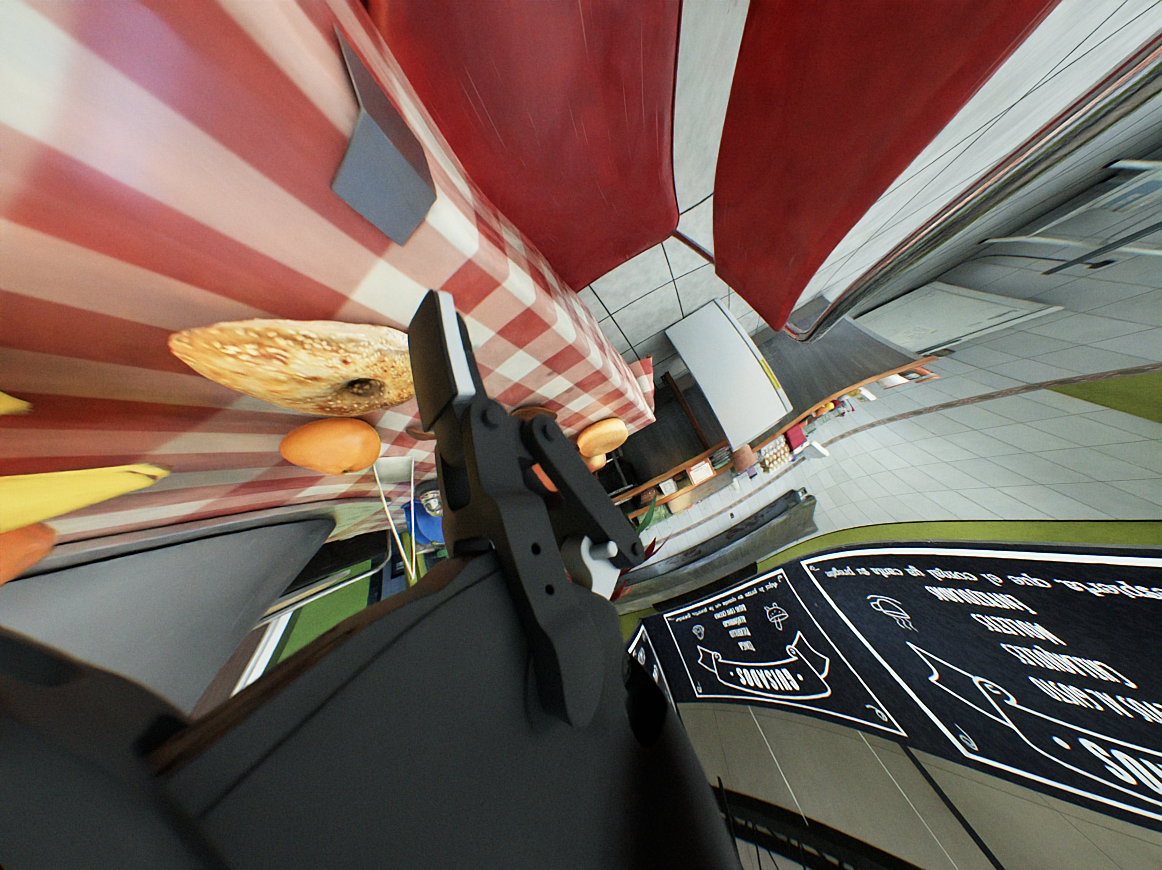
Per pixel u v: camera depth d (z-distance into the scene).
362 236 0.104
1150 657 1.649
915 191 1.336
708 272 1.251
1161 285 2.393
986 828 2.313
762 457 2.123
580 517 0.076
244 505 0.261
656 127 0.306
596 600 0.060
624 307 1.335
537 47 0.239
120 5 0.077
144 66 0.081
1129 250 2.164
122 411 0.150
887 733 1.816
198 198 0.095
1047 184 1.961
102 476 0.140
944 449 2.940
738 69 0.193
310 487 0.270
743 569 3.273
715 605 2.297
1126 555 1.697
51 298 0.112
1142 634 1.660
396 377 0.149
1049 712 1.689
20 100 0.084
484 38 0.230
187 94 0.083
